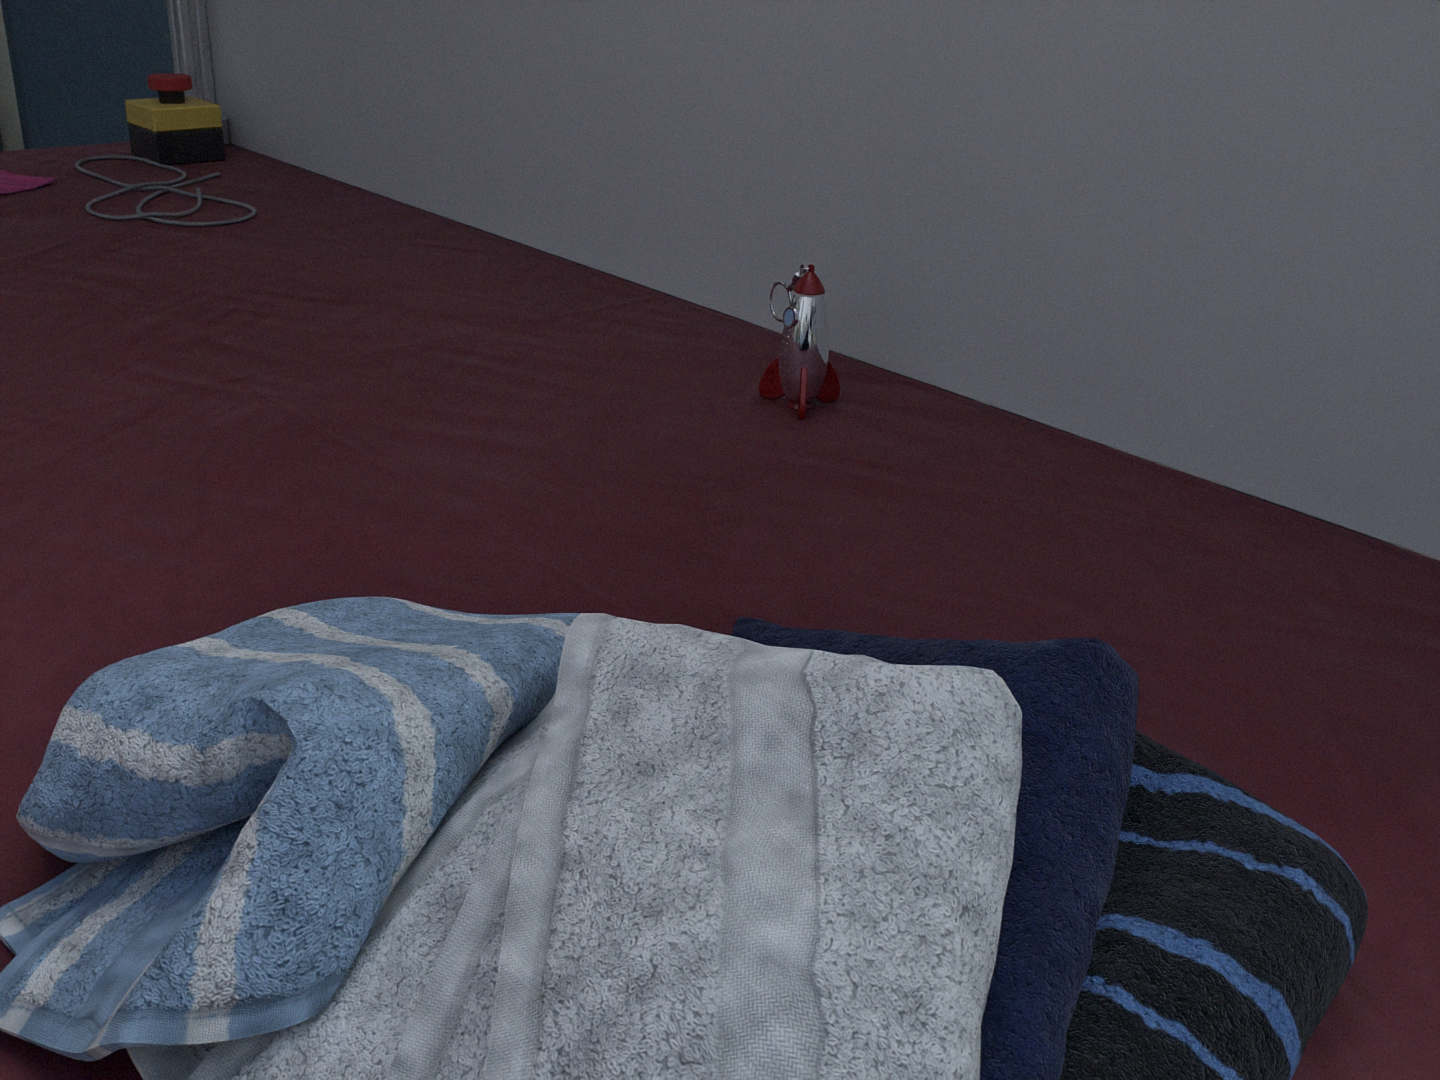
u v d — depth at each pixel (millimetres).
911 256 798
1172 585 583
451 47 1092
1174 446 702
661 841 285
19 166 1279
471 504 626
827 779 288
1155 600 569
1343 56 593
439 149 1143
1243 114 632
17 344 805
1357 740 478
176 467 649
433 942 300
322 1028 298
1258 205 638
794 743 296
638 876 279
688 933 264
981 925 275
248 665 356
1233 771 457
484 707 346
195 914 297
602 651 338
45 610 519
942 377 804
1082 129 695
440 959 291
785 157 853
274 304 904
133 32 1515
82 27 1486
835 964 261
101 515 597
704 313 931
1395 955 378
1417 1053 345
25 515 594
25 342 809
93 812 342
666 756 304
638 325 898
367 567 564
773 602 552
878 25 774
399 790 316
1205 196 656
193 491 625
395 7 1137
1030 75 709
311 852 301
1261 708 494
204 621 517
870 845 276
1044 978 291
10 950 356
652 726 312
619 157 972
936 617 546
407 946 304
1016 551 606
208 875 347
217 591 539
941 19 741
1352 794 448
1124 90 673
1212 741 473
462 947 290
